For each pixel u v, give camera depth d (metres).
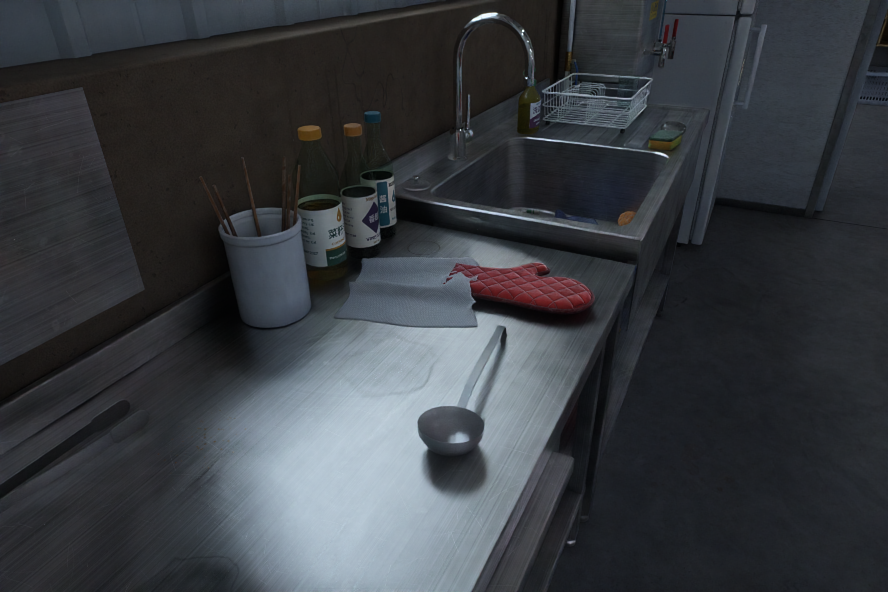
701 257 2.937
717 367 2.166
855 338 2.316
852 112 3.135
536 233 1.239
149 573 0.582
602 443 1.561
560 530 1.329
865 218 3.336
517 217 1.244
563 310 0.965
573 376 0.843
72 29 0.823
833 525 1.570
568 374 0.847
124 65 0.775
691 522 1.583
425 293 1.025
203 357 0.892
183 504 0.654
